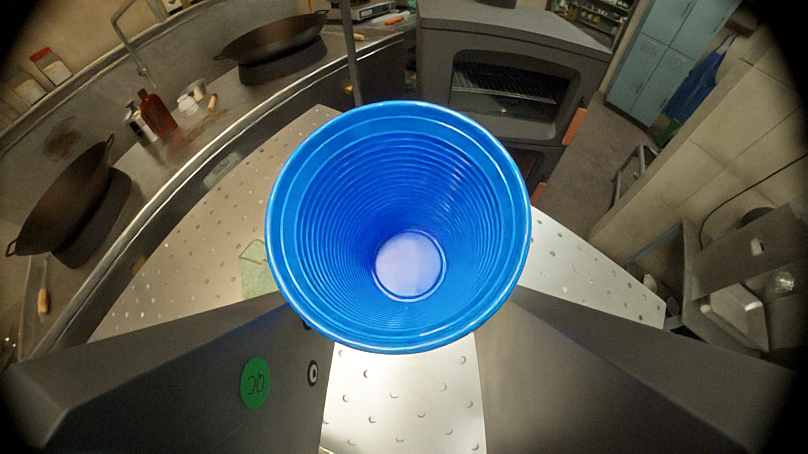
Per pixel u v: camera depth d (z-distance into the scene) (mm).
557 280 401
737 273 344
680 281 851
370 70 889
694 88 1307
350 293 91
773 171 325
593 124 1863
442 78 651
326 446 289
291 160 69
